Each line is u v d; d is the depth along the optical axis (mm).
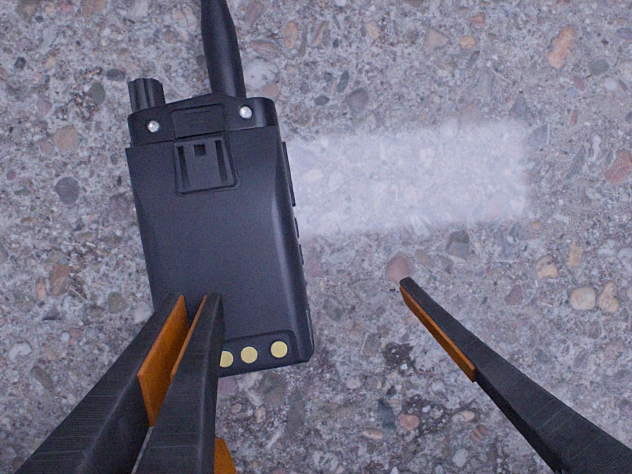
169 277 145
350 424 189
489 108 188
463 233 189
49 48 177
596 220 193
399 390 190
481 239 190
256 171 147
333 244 186
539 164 190
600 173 192
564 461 87
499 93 188
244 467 187
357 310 187
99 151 179
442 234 189
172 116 151
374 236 187
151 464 65
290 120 183
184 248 145
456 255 189
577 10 189
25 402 180
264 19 181
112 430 74
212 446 82
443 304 190
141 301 182
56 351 180
